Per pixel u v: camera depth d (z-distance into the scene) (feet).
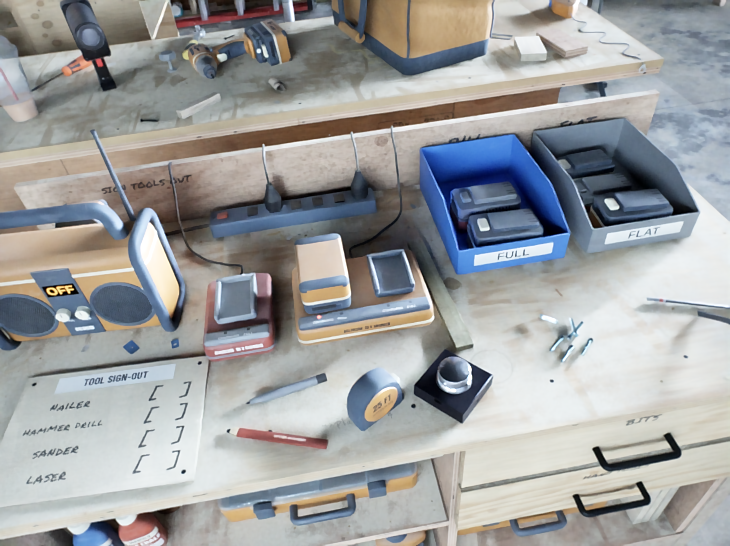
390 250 3.514
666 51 11.593
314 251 2.923
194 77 4.571
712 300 3.005
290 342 3.009
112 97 4.399
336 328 2.889
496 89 4.119
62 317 2.916
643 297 3.057
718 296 3.023
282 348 2.982
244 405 2.729
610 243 3.313
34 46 9.107
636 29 12.590
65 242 2.836
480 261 3.238
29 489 2.461
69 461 2.549
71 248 2.795
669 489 3.866
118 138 3.908
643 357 2.761
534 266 3.306
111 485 2.445
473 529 4.199
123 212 3.800
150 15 10.353
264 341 2.866
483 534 4.258
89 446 2.599
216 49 4.579
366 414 2.470
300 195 3.937
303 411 2.677
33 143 3.911
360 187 3.689
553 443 2.719
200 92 4.341
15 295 2.829
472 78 4.159
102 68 4.361
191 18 15.225
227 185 3.787
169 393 2.791
